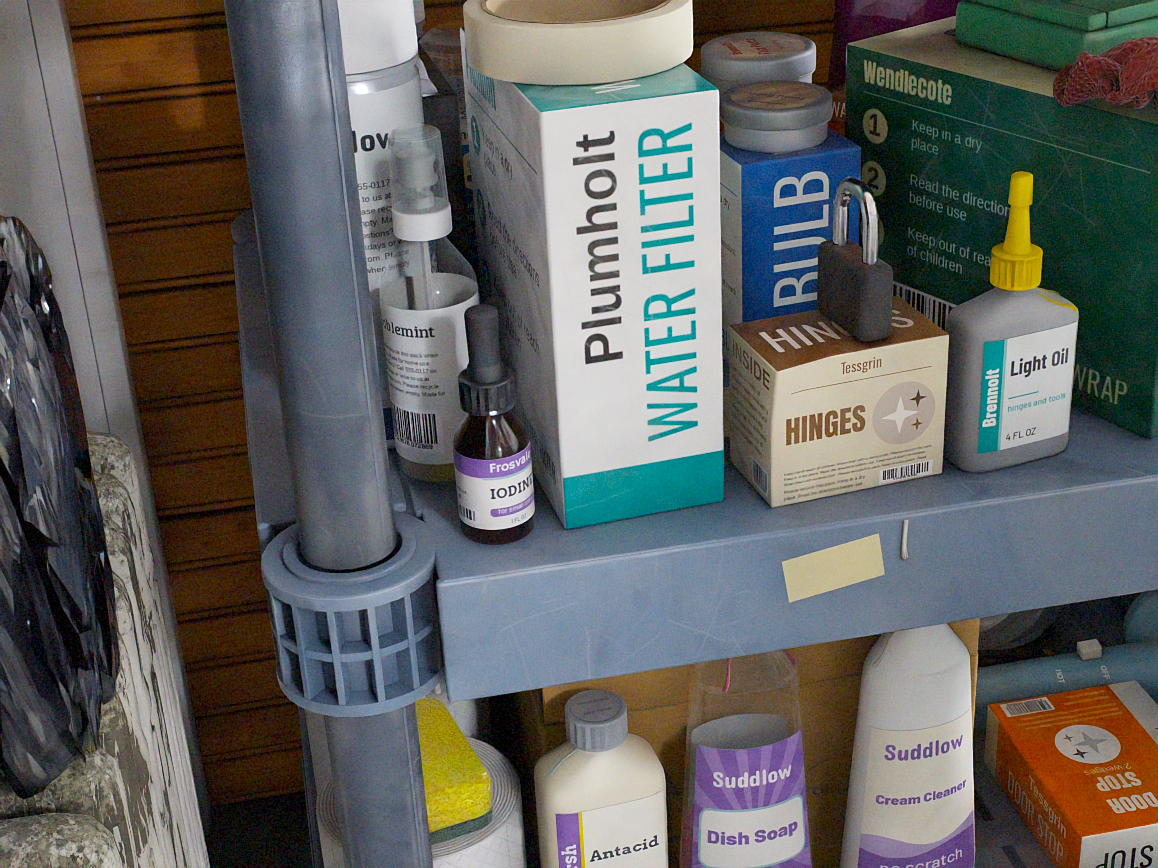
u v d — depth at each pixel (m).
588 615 0.765
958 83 0.857
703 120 0.711
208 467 1.321
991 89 0.841
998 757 1.088
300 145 0.667
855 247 0.778
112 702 0.705
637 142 0.708
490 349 0.738
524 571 0.750
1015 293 0.780
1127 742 1.055
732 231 0.882
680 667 0.945
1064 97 0.783
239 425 1.312
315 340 0.704
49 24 1.127
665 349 0.752
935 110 0.875
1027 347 0.783
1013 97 0.831
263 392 0.921
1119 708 1.085
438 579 0.781
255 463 0.850
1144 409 0.824
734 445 0.818
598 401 0.753
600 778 0.907
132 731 0.757
